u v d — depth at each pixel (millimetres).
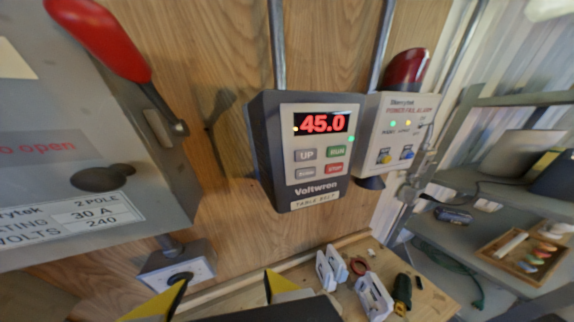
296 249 463
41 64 82
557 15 442
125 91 114
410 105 247
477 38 352
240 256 377
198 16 157
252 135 187
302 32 198
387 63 268
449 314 345
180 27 156
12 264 122
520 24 401
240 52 184
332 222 466
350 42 227
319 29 204
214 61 179
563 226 557
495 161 542
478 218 720
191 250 274
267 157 133
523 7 370
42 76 84
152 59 160
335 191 184
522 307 423
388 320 338
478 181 499
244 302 382
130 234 147
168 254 248
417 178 515
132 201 133
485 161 573
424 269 757
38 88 86
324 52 220
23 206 108
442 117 446
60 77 87
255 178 281
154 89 107
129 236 148
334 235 513
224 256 355
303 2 184
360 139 272
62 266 228
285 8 180
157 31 152
